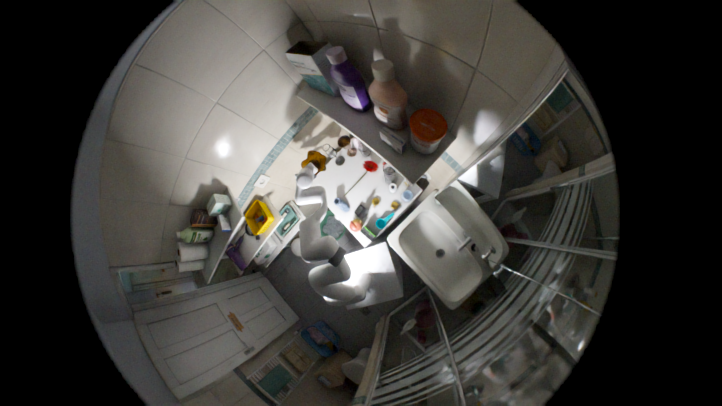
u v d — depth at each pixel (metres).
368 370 0.919
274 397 0.903
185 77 0.226
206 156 0.525
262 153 0.764
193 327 0.934
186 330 0.843
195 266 0.734
